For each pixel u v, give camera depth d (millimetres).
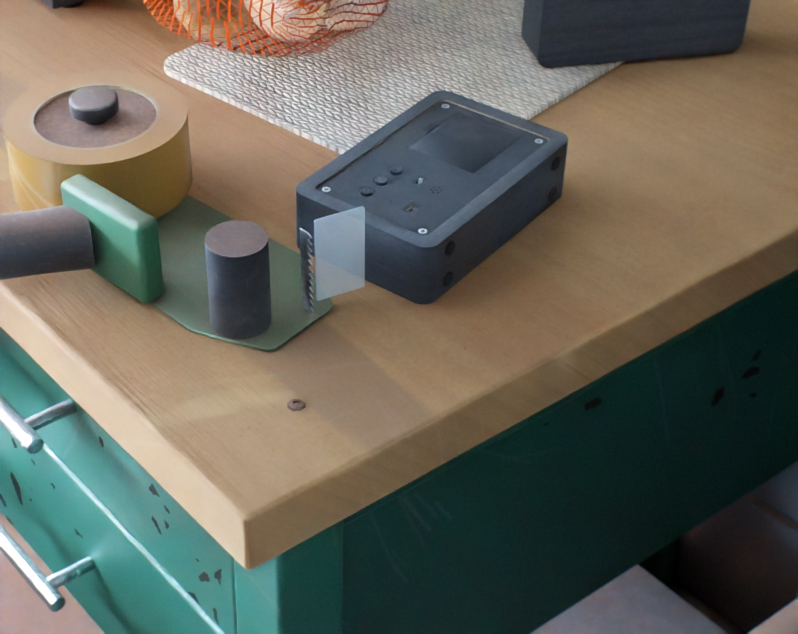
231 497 725
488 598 1033
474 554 996
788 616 759
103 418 816
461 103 953
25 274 860
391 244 842
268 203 945
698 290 868
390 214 857
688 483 1135
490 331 829
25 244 847
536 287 862
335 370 804
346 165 898
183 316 843
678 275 868
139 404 785
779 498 1651
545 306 846
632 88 1056
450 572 988
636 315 841
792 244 910
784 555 1676
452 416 776
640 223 914
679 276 867
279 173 974
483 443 872
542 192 912
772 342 1115
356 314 845
